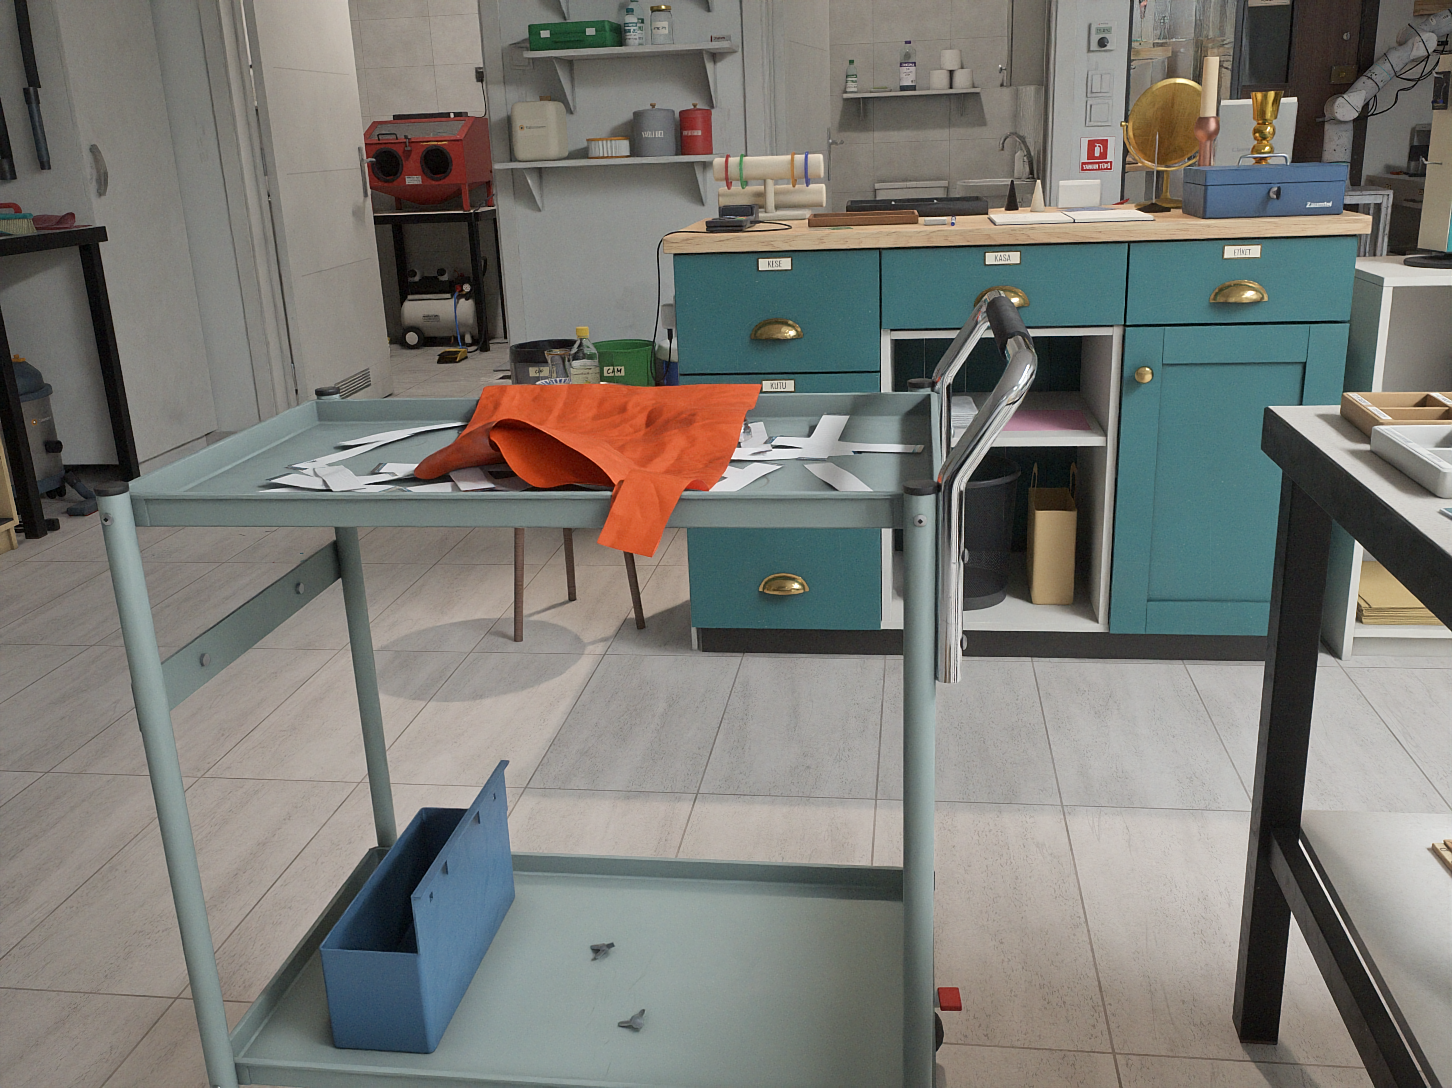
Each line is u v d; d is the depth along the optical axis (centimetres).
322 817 223.6
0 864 212.9
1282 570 142.4
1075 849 204.3
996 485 269.5
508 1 440.0
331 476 117.7
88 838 219.9
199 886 117.5
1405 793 216.8
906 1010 110.2
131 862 211.9
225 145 467.2
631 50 415.4
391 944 143.4
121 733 259.4
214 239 479.9
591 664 283.7
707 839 211.6
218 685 280.8
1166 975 173.5
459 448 112.3
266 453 131.6
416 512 104.8
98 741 256.3
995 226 245.8
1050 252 245.4
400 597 330.7
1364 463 118.8
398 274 750.2
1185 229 239.8
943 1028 165.2
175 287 471.1
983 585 291.9
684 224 454.5
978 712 253.0
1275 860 148.5
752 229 263.5
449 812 151.8
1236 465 253.5
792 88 462.3
